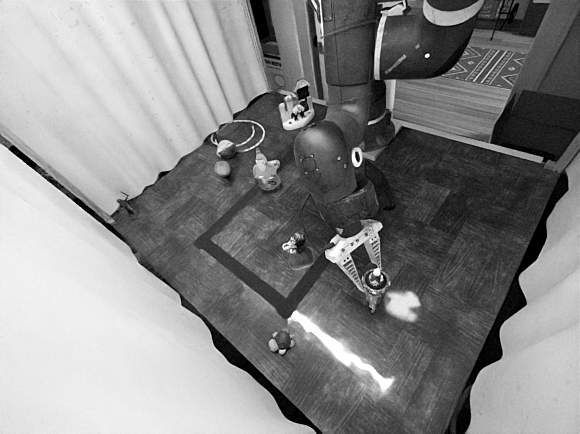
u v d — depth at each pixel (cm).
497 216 74.6
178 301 76.8
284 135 113.0
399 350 60.9
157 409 18.0
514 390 37.0
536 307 45.9
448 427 118.5
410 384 56.9
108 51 84.0
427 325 62.6
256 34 115.1
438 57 62.0
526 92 161.7
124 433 12.2
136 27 85.4
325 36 47.7
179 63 101.1
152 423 14.9
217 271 81.7
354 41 45.9
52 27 73.8
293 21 132.9
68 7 73.0
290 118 114.1
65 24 74.1
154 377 22.1
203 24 102.1
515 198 76.6
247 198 96.5
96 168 95.6
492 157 86.3
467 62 267.2
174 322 55.0
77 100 83.0
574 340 29.1
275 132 115.4
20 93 74.3
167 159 111.4
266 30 256.8
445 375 56.7
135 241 95.0
